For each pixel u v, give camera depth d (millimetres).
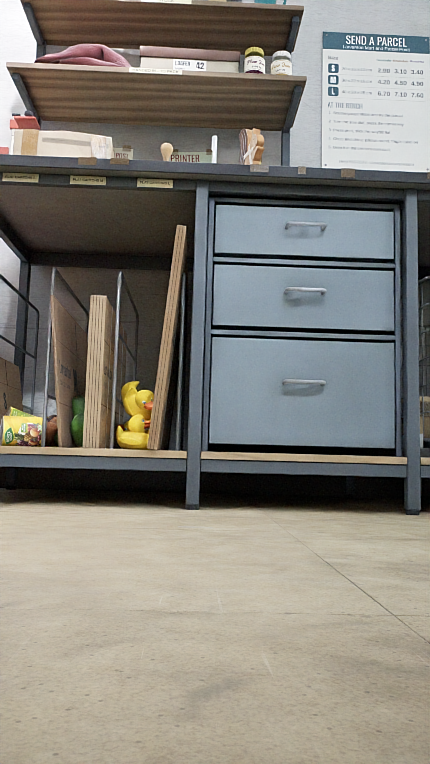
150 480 2266
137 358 2325
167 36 2346
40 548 854
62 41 2391
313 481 2287
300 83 2098
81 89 2167
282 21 2248
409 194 1663
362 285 1664
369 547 956
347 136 2454
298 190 1659
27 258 2257
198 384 1583
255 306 1647
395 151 2454
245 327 1682
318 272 1664
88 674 371
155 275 2365
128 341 2332
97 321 1603
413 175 1633
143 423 1650
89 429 1570
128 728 299
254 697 342
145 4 2182
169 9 2204
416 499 1569
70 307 2339
